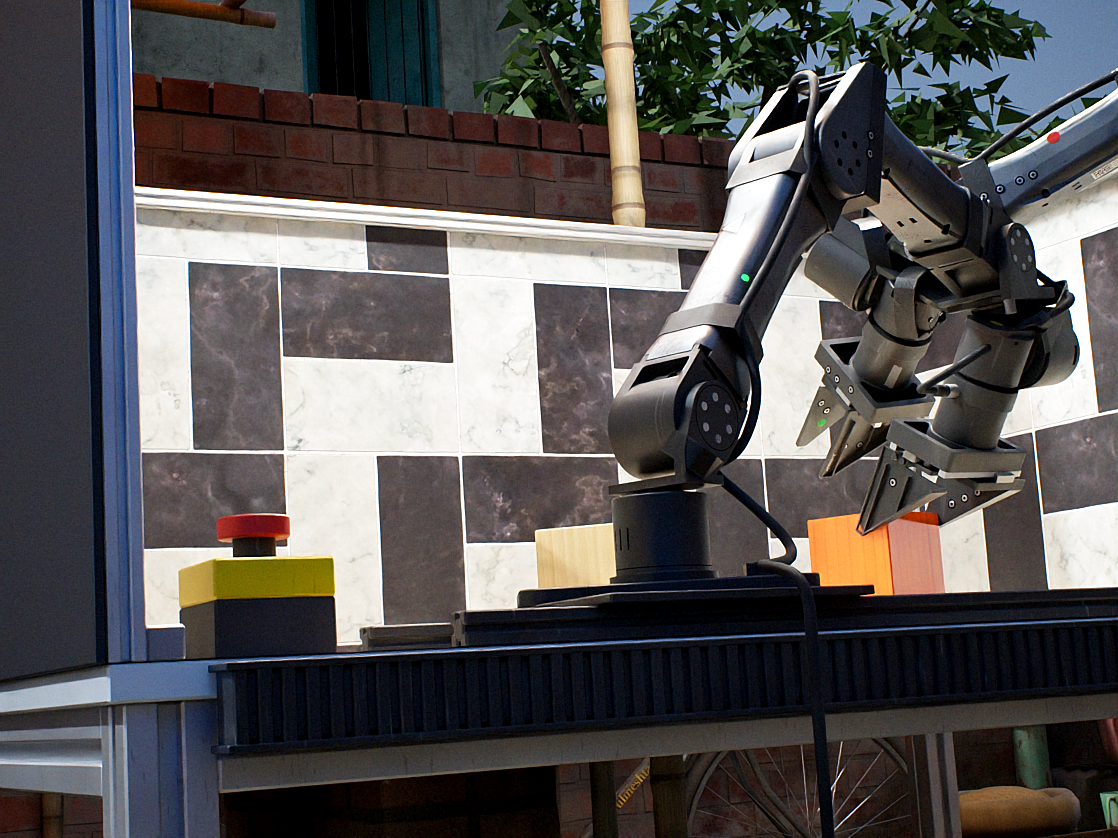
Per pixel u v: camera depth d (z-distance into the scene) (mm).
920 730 1104
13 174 1061
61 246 943
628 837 4310
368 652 932
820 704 987
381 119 4313
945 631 1074
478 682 924
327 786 2363
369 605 2115
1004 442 1515
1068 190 1545
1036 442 2305
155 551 2004
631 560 1109
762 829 4493
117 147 916
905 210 1392
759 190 1257
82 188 903
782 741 1055
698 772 4019
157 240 2065
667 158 4694
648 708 973
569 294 2317
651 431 1128
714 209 4737
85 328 892
